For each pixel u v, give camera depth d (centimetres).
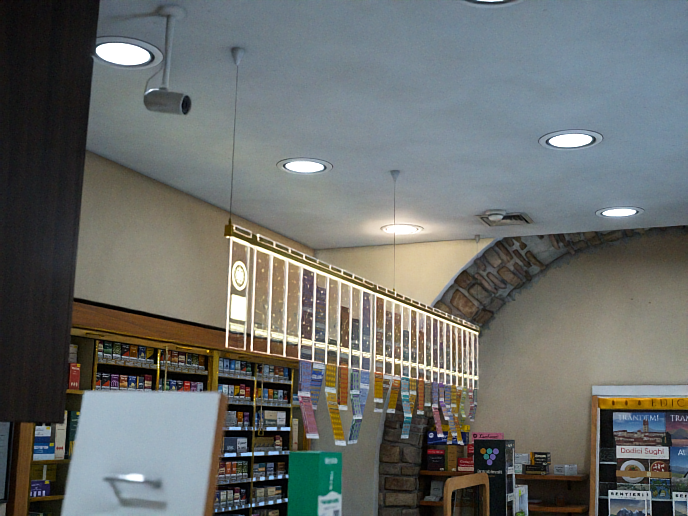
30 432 337.9
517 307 584.2
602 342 557.6
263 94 313.8
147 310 416.2
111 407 158.8
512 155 378.2
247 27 260.4
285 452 538.7
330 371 326.4
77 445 158.8
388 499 548.7
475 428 580.2
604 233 545.4
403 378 399.5
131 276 406.4
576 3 240.8
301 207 477.5
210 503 145.8
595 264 568.7
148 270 418.8
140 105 327.0
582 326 564.6
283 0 243.2
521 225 509.0
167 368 430.3
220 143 370.3
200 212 464.3
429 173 408.1
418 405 416.6
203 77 299.2
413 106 322.6
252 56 281.2
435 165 395.3
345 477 553.3
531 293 582.1
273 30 262.1
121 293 398.8
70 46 227.2
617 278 561.4
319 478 205.9
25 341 206.3
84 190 379.3
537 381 569.6
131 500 150.1
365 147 371.8
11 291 203.2
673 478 501.4
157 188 429.6
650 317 548.6
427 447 578.7
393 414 558.5
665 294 547.5
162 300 427.9
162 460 150.5
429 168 400.1
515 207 467.6
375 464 547.6
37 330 210.2
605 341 557.0
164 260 431.5
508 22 253.4
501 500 449.8
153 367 419.7
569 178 411.0
